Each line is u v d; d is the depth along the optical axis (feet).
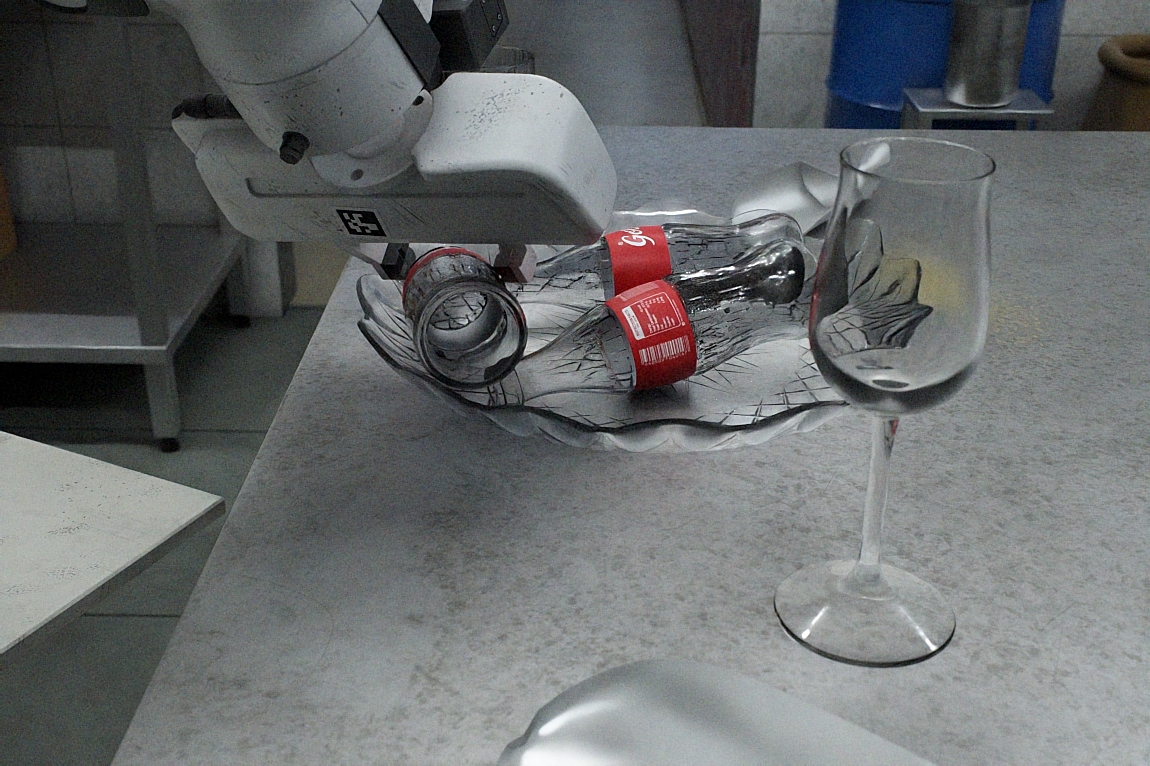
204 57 1.839
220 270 8.605
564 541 1.899
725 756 1.442
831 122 7.855
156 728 1.551
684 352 2.216
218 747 1.524
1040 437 2.179
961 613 1.757
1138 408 2.271
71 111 8.965
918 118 6.889
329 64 1.806
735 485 2.038
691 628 1.723
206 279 8.434
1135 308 2.645
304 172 2.133
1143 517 1.968
